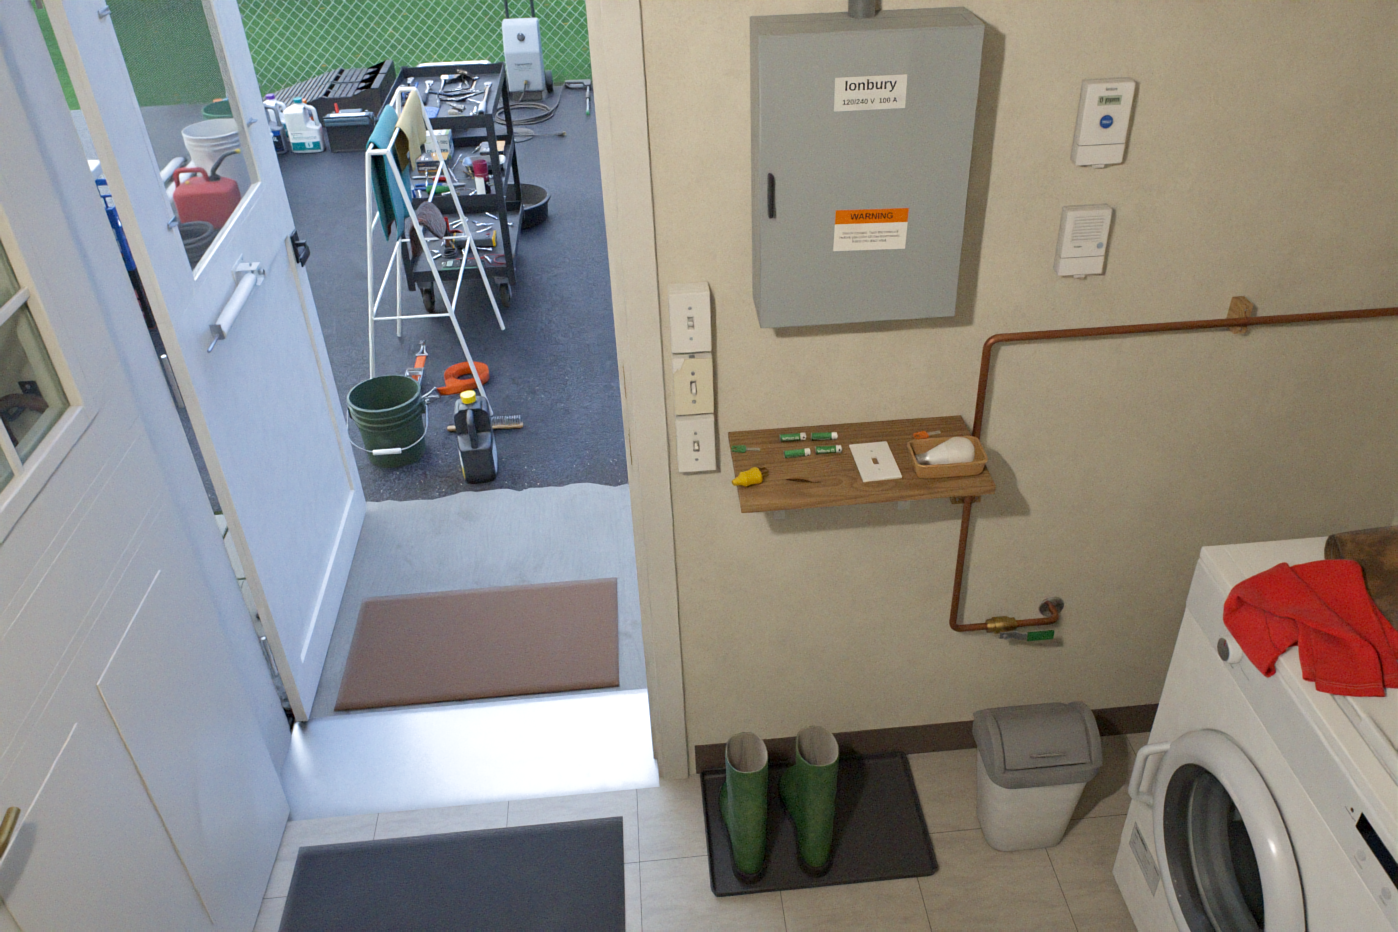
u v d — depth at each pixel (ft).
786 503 6.516
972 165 6.282
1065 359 7.077
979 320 6.854
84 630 5.883
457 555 11.266
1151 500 7.811
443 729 9.348
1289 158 6.449
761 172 5.764
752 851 7.907
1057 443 7.448
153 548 6.688
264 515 8.858
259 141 9.275
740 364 6.863
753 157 5.993
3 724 5.155
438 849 8.401
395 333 15.148
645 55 5.765
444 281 16.438
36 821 5.348
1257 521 8.022
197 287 7.752
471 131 21.928
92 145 21.703
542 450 12.770
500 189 14.537
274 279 9.521
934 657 8.482
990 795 8.003
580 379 14.051
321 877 8.223
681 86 5.873
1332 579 5.954
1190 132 6.299
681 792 8.810
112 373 6.315
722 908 7.973
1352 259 6.871
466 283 16.368
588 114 22.555
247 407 8.657
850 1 5.596
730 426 7.113
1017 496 7.671
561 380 14.041
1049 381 7.160
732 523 7.558
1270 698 5.741
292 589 9.399
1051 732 7.786
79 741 5.756
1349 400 7.486
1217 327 6.864
